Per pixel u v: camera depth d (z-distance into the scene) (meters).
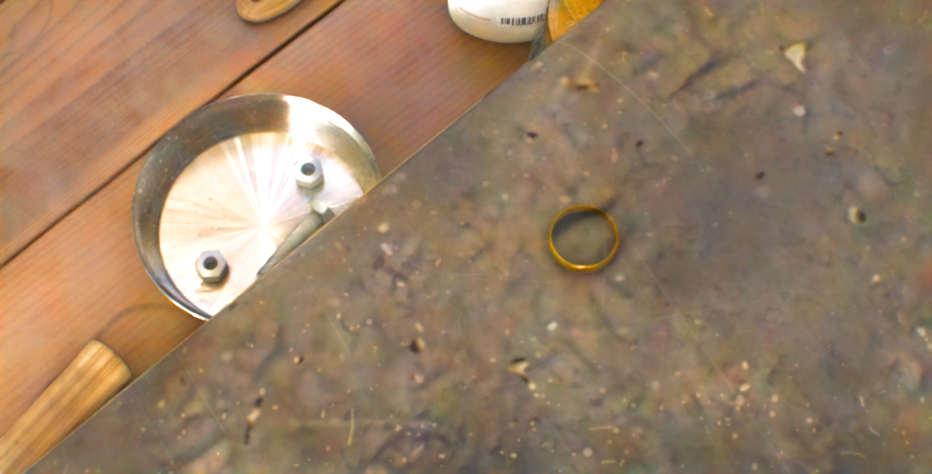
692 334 0.504
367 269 0.513
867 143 0.529
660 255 0.514
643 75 0.539
